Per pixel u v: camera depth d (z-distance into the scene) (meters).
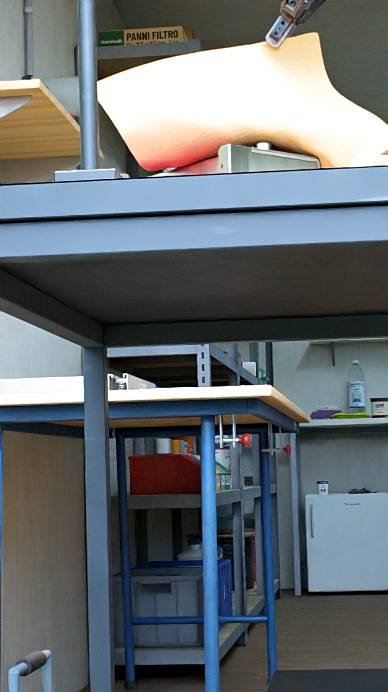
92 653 2.387
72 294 2.013
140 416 2.967
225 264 1.765
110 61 4.935
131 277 1.857
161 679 4.702
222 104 1.885
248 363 6.522
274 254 1.696
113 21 5.592
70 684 4.371
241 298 2.114
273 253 1.688
